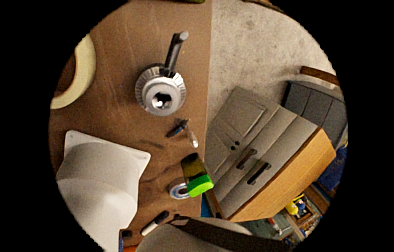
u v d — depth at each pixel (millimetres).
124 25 124
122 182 157
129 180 172
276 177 646
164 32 140
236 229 65
